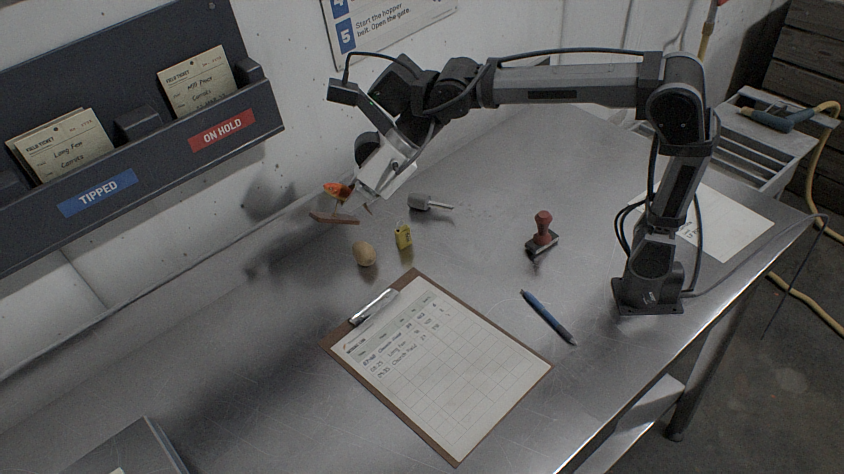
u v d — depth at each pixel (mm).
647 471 1721
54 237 867
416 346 1008
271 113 992
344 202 936
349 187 952
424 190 1279
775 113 1895
